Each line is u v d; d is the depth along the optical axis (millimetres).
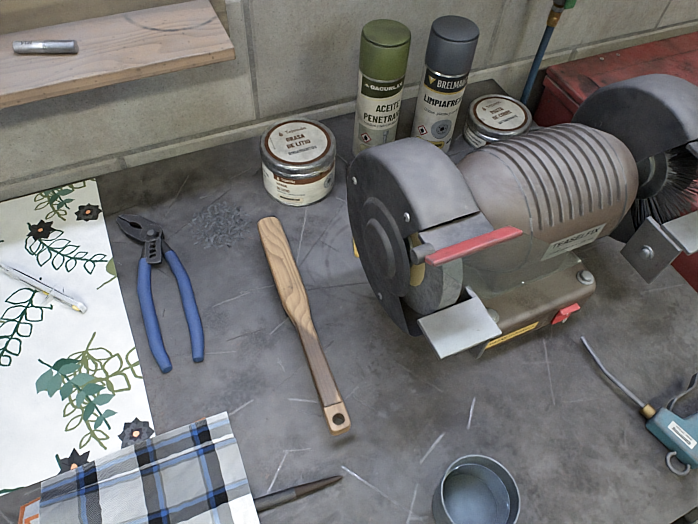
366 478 520
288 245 639
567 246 510
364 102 702
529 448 546
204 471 510
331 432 513
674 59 939
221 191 736
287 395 566
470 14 805
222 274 654
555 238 488
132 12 569
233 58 550
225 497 491
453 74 678
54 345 583
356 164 492
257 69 725
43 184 719
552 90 912
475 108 807
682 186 551
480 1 794
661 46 968
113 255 661
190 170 756
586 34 956
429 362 599
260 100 767
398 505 507
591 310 653
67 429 529
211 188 738
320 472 521
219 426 540
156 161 763
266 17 669
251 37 685
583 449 549
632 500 520
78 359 575
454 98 713
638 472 537
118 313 612
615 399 584
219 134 785
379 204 464
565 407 575
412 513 503
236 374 577
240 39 677
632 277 687
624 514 512
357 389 575
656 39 1058
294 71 752
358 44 762
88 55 518
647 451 551
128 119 698
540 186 470
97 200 712
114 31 545
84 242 669
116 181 736
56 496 478
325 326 619
